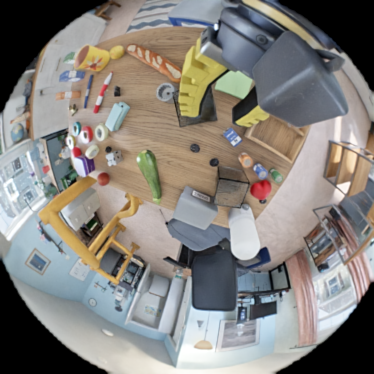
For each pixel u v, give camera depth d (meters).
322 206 1.040
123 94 0.245
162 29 0.119
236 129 0.261
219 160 0.312
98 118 0.291
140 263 2.609
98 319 1.037
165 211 1.534
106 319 1.309
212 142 0.290
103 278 2.431
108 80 0.209
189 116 0.103
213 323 1.142
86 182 0.547
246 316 1.143
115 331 0.912
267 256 1.459
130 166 0.372
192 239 0.995
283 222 1.306
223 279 0.680
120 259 3.078
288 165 0.274
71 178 1.205
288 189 1.057
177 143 0.307
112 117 0.256
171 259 0.879
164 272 3.153
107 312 1.536
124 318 1.619
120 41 0.131
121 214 1.146
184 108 0.087
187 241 1.010
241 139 0.257
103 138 0.310
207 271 0.814
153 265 2.945
